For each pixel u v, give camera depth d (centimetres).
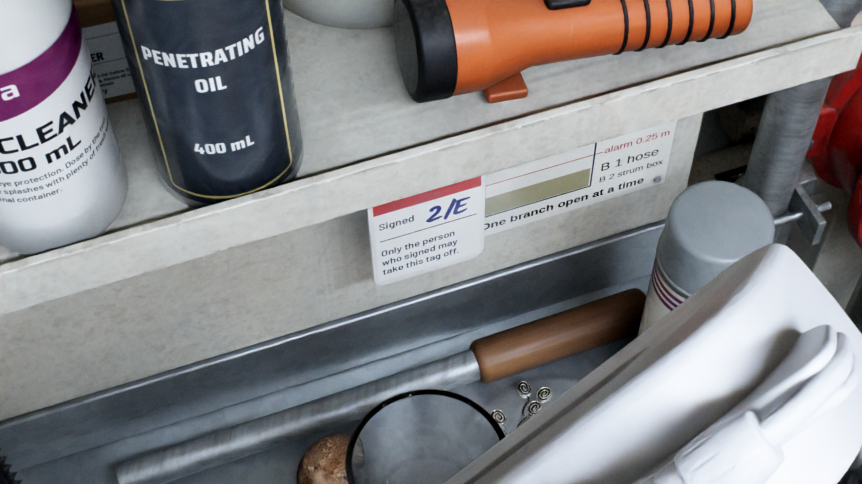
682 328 20.9
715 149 135.3
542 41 56.6
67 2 46.1
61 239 52.5
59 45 45.9
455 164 56.2
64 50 46.3
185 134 50.9
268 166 53.6
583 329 86.6
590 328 86.7
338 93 59.1
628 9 57.3
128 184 55.9
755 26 61.8
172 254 54.0
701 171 117.1
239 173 53.0
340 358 86.7
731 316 20.3
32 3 43.6
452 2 55.1
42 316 72.4
